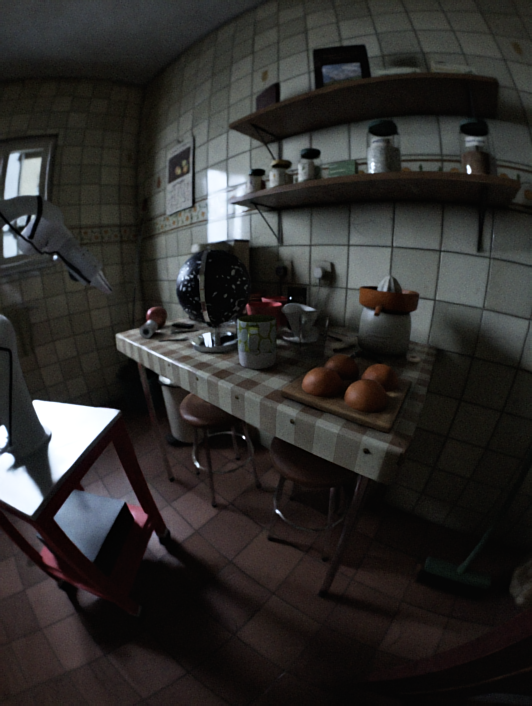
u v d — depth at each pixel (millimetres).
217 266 546
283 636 500
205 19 538
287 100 528
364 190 589
